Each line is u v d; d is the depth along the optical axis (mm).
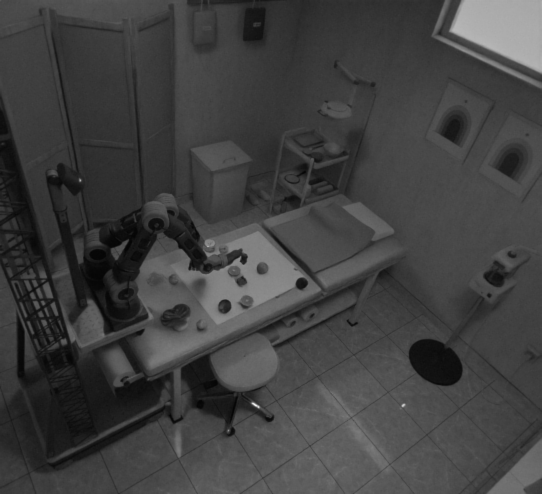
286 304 2426
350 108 3081
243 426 2614
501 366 3027
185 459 2437
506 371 3007
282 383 2852
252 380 2273
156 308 2280
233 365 2312
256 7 3206
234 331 2261
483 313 3004
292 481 2433
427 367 3063
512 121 2430
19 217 1308
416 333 3304
